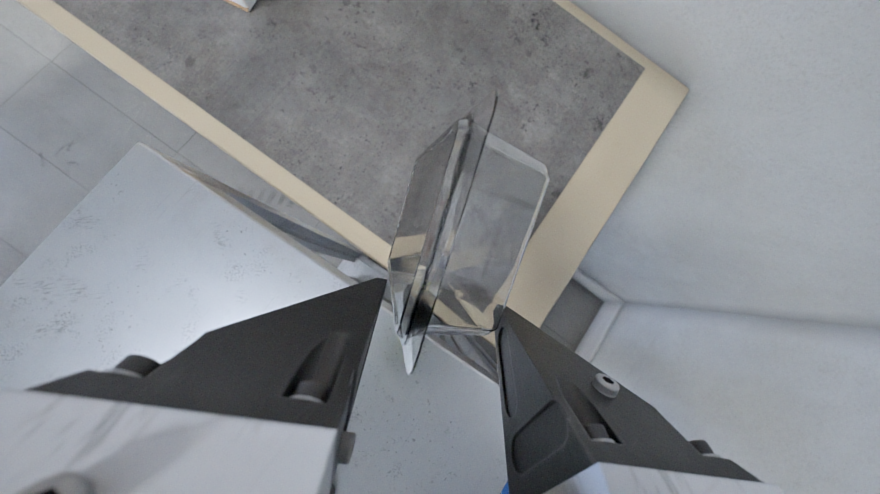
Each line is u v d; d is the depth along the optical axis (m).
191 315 0.216
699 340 0.701
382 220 0.276
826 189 0.336
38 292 0.208
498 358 0.098
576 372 0.077
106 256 0.215
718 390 0.597
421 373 0.226
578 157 0.304
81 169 1.002
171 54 0.277
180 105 0.273
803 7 0.235
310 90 0.285
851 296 0.437
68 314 0.208
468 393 0.228
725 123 0.342
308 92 0.285
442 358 0.229
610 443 0.055
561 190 0.298
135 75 0.272
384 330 0.228
